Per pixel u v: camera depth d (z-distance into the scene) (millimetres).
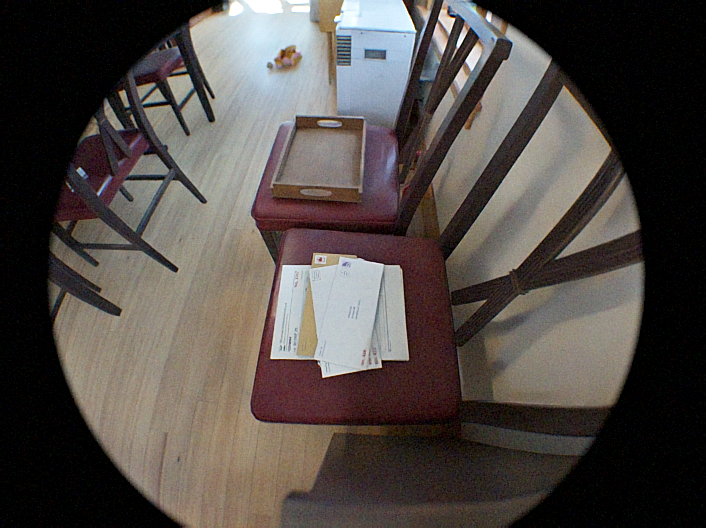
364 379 503
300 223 722
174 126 1659
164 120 1704
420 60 677
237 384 917
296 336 536
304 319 547
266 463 801
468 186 804
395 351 520
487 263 670
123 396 876
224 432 841
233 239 1210
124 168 857
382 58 991
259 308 1053
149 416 850
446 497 163
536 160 475
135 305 1049
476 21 378
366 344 519
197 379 920
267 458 809
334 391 493
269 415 477
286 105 1745
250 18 2875
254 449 820
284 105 1746
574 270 307
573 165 376
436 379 504
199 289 1089
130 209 1304
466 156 821
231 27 2711
